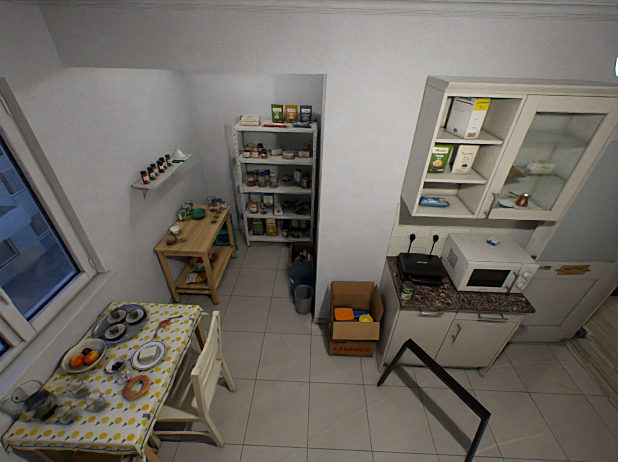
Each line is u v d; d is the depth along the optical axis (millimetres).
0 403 1300
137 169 2309
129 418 1414
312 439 1986
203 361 1504
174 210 2944
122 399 1487
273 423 2064
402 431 2040
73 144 1694
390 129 1741
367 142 1791
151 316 1935
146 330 1841
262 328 2743
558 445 1990
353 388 2286
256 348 2563
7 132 1360
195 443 1951
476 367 2431
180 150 3024
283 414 2115
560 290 2302
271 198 3638
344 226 2156
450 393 2271
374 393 2257
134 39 1522
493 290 1956
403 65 1547
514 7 1373
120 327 1841
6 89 1341
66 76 1630
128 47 1544
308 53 1531
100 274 1986
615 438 2034
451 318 1987
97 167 1886
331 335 2389
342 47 1510
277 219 3786
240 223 4101
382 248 2263
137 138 2294
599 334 2774
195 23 1473
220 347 1908
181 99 3004
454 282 2012
